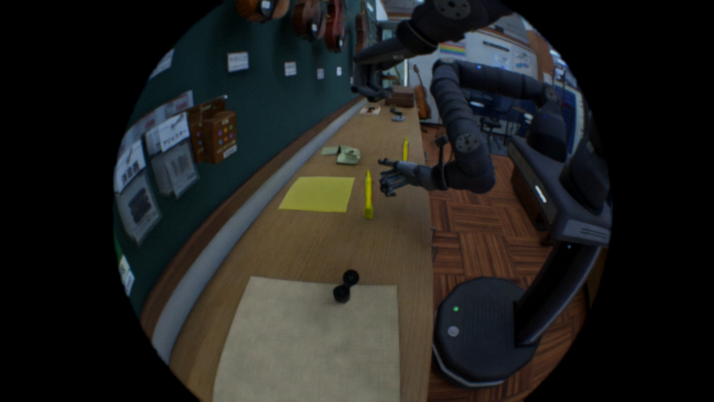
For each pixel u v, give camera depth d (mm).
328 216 623
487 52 3255
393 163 566
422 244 527
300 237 555
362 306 393
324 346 327
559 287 542
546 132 478
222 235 484
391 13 5910
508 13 157
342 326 359
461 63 539
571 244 525
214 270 453
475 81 548
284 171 772
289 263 485
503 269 1408
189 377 214
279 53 554
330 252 513
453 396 758
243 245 529
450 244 1659
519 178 2048
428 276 449
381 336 342
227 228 503
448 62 544
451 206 2064
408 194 706
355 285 433
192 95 301
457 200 2145
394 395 252
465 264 1486
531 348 671
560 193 326
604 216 252
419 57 3695
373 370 291
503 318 854
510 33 5046
